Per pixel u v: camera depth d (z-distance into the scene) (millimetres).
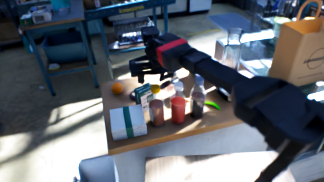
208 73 407
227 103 897
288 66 896
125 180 895
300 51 838
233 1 4502
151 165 762
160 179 721
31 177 1684
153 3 2185
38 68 2927
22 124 2134
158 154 849
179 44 483
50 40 2510
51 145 1922
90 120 2138
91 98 2394
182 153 885
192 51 459
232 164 751
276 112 303
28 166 1762
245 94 336
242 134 914
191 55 453
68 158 1812
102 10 2102
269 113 301
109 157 1270
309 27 931
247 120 322
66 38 2540
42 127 2093
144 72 621
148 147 809
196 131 806
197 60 436
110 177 1376
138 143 764
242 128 889
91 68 2377
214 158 772
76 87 2560
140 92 823
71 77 2724
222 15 4065
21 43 3569
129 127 752
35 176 1690
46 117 2197
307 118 293
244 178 709
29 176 1691
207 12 4226
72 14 2103
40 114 2234
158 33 629
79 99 2390
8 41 3328
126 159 817
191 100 795
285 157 325
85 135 1995
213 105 882
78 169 1237
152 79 1049
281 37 900
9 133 2048
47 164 1773
